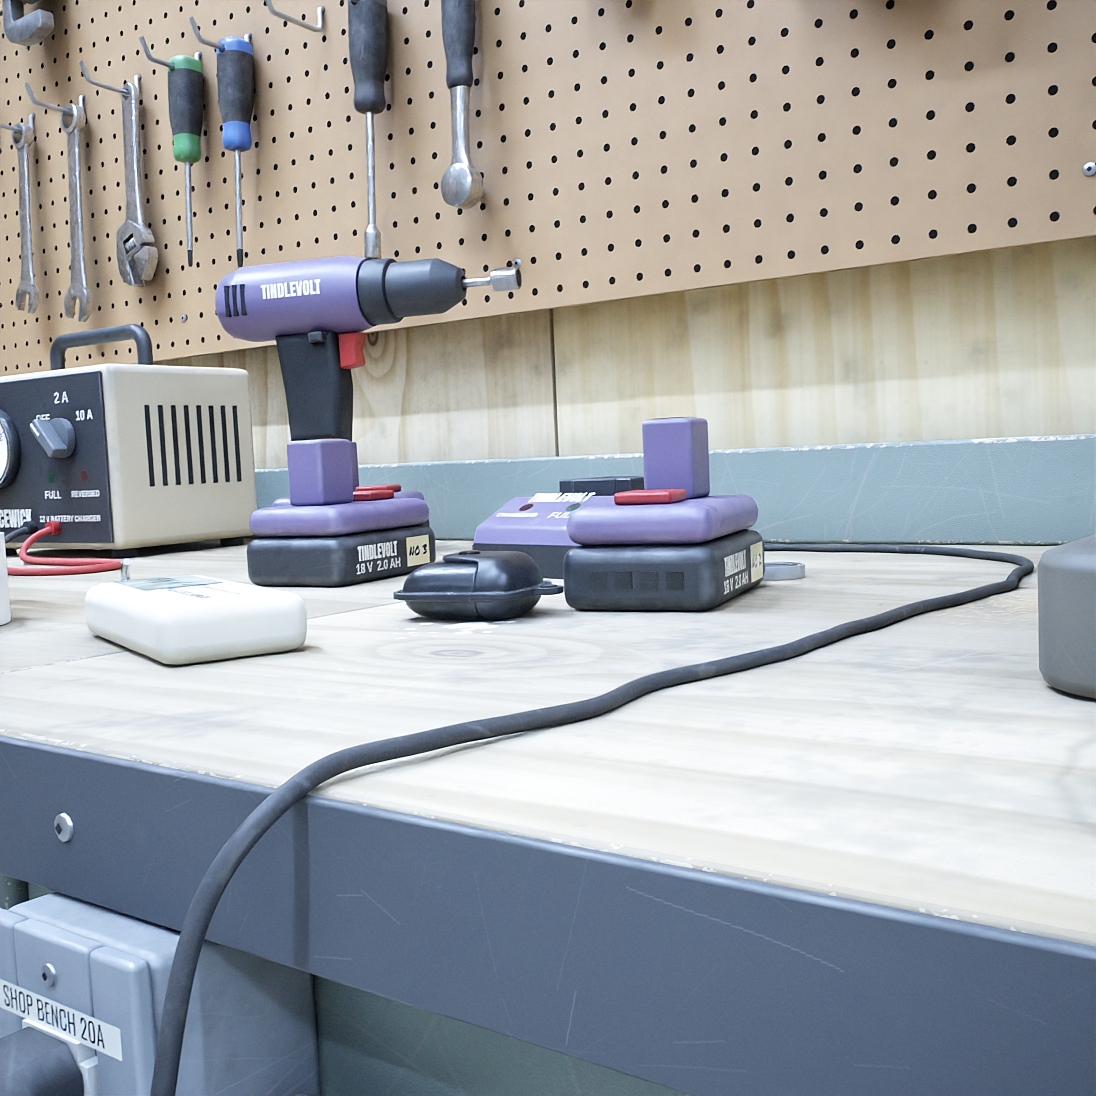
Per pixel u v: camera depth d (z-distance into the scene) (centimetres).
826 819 24.2
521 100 99.9
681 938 21.9
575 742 31.6
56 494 107.6
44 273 143.1
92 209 136.4
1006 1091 18.6
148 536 106.3
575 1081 28.7
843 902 20.0
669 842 23.3
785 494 89.3
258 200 119.9
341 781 28.8
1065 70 75.2
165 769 30.9
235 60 115.6
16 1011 32.4
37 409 108.1
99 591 54.3
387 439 117.1
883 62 81.9
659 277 93.6
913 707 33.8
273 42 116.7
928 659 41.0
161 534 107.4
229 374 113.7
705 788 26.8
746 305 93.3
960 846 22.3
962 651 42.2
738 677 39.3
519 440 107.5
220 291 97.0
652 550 55.4
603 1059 23.2
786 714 33.7
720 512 56.4
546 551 72.5
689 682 38.9
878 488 85.0
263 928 29.0
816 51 84.6
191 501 110.1
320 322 95.2
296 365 96.5
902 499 84.1
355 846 26.8
